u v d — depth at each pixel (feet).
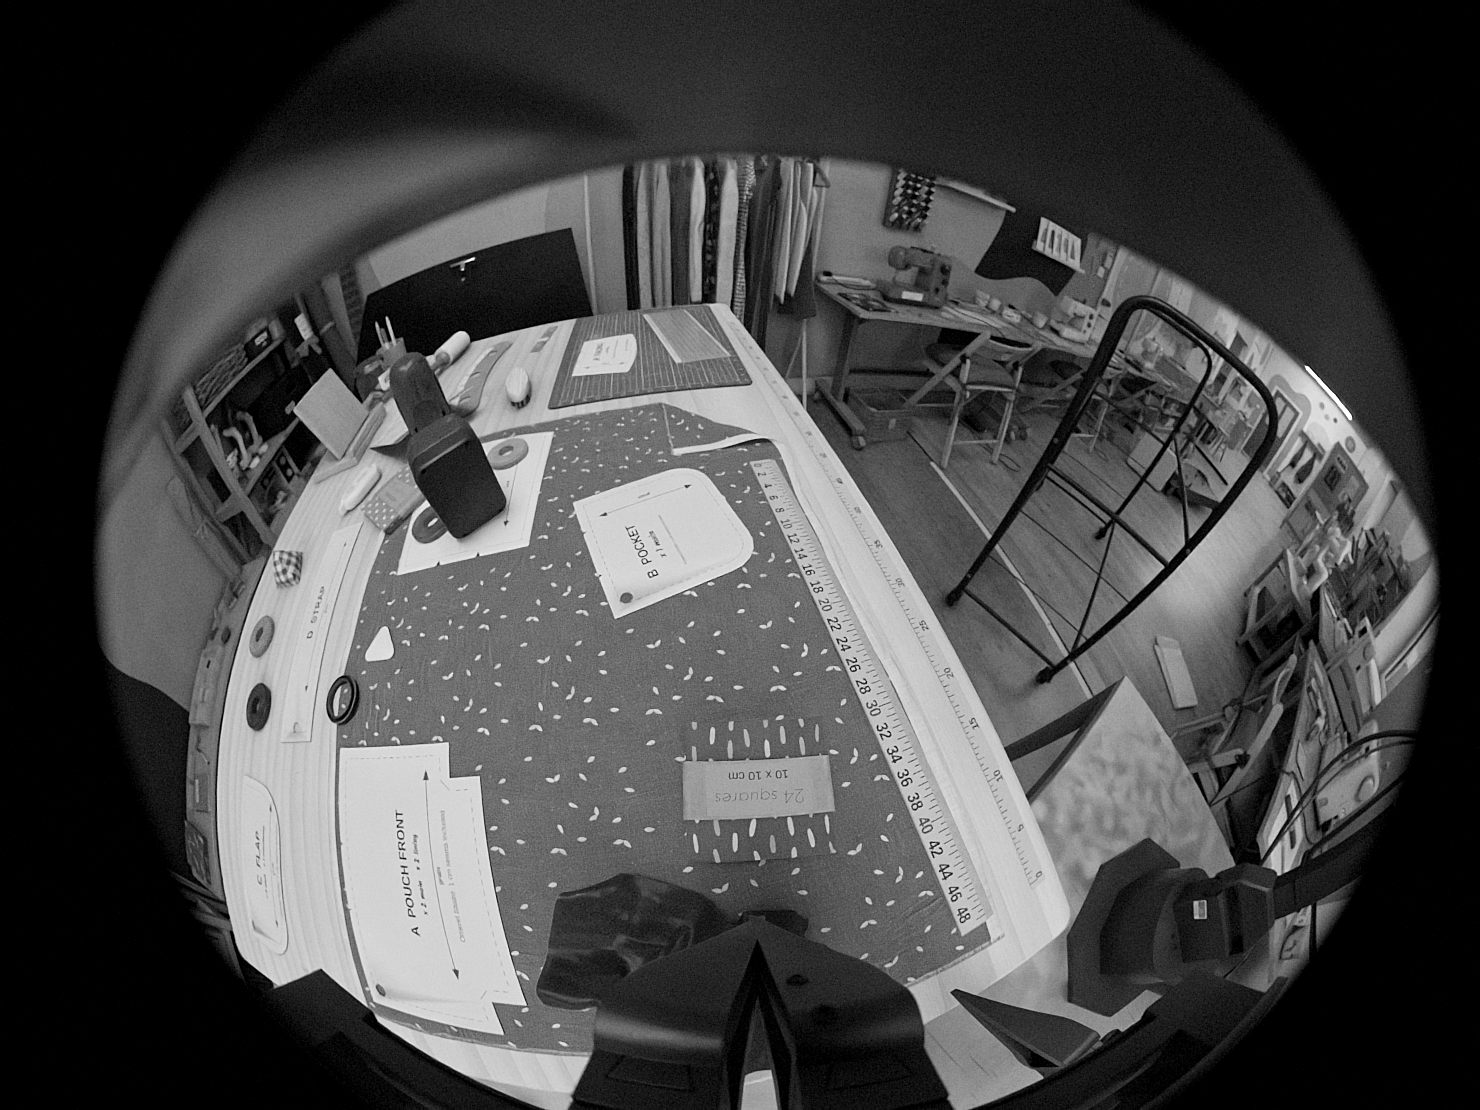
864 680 1.026
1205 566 6.237
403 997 0.281
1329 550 2.647
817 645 1.100
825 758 0.859
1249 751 1.565
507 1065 0.264
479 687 0.904
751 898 0.684
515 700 0.902
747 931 0.256
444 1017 0.298
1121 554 5.990
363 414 1.590
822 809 0.786
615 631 1.067
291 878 0.327
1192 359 10.050
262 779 0.468
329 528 1.162
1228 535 7.475
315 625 0.878
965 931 0.610
